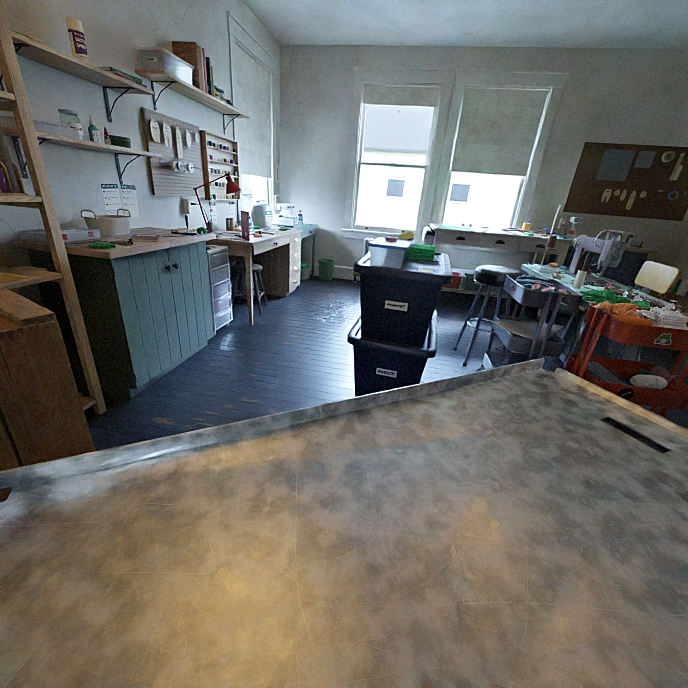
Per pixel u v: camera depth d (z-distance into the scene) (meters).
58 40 1.659
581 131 3.816
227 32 3.002
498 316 2.285
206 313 2.422
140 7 2.089
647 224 4.032
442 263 1.949
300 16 3.368
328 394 2.088
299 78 4.148
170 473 0.316
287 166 4.567
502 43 3.594
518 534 0.283
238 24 3.114
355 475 0.330
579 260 2.419
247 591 0.228
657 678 0.201
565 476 0.349
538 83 3.712
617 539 0.286
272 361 2.435
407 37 3.628
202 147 2.854
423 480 0.330
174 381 2.096
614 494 0.332
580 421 0.444
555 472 0.354
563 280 2.240
